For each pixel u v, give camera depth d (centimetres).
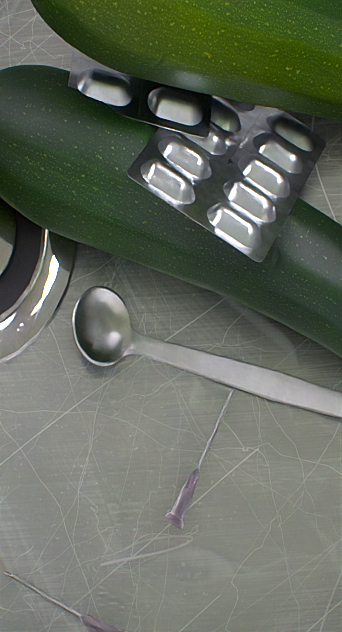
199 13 57.3
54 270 63.9
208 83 59.4
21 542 62.0
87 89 60.4
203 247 60.2
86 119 59.9
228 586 61.8
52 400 63.1
